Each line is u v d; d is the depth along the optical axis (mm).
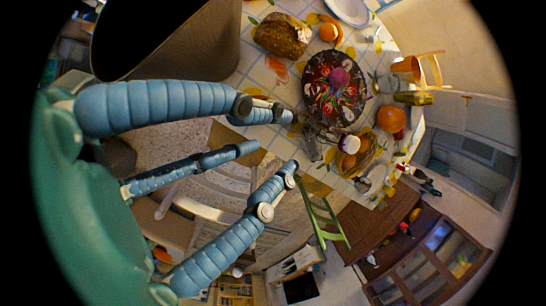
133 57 97
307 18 276
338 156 465
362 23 274
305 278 1670
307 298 1306
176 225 1052
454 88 476
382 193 729
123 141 852
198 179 469
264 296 2051
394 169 654
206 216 364
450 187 669
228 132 683
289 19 217
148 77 96
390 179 686
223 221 385
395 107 362
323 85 370
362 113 447
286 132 425
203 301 1216
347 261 1227
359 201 680
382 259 1045
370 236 1206
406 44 698
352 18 272
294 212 1670
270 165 1314
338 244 1516
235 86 341
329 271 1596
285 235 1879
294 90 375
